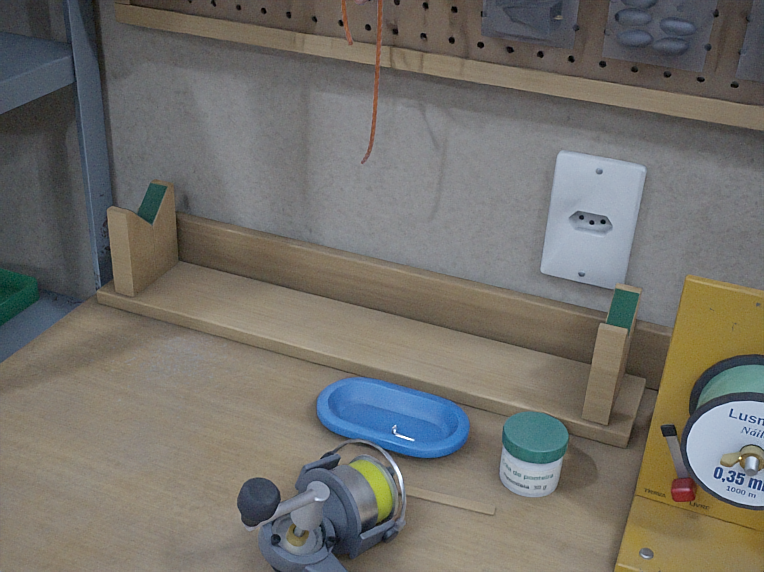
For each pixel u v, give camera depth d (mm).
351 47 829
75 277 1122
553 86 777
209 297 942
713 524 703
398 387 822
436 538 695
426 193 895
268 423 800
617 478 761
